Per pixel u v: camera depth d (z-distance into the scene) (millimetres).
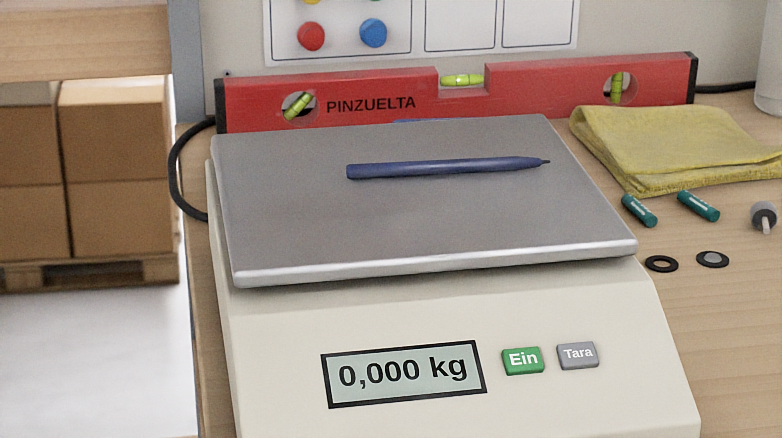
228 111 1180
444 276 817
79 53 1253
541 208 857
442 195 873
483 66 1276
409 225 834
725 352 888
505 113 1232
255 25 1215
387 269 795
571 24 1271
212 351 883
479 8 1246
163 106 4973
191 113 1227
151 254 5238
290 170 905
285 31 1221
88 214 5127
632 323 794
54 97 4950
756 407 832
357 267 791
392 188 881
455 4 1240
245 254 798
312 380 751
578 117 1218
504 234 824
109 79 5144
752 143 1174
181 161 1152
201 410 1227
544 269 826
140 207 5142
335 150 935
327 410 740
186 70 1208
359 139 953
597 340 785
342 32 1232
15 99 4879
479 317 787
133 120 4977
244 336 765
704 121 1204
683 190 1086
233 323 770
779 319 926
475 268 808
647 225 1046
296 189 879
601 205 862
